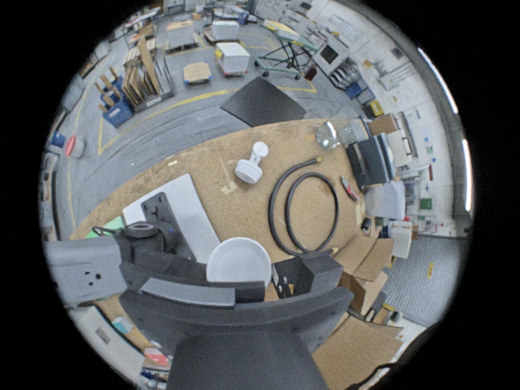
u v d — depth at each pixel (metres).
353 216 0.423
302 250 0.310
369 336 0.054
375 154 0.306
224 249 0.151
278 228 0.308
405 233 0.551
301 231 0.331
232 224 0.273
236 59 0.857
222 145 0.270
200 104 1.040
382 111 1.845
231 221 0.272
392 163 0.291
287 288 0.079
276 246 0.305
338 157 0.402
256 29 1.364
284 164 0.320
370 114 2.443
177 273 0.055
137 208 0.195
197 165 0.252
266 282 0.115
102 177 0.655
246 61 0.933
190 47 0.919
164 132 0.926
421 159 1.360
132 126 0.781
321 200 0.359
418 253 1.091
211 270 0.125
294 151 0.333
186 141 1.004
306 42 0.726
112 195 0.174
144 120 0.833
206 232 0.245
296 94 1.466
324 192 0.365
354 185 0.432
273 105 1.296
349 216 0.412
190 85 0.990
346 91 2.082
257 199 0.293
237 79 1.178
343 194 0.400
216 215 0.262
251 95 1.209
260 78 1.262
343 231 0.397
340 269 0.054
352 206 0.421
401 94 1.040
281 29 0.498
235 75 1.170
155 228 0.121
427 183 1.330
